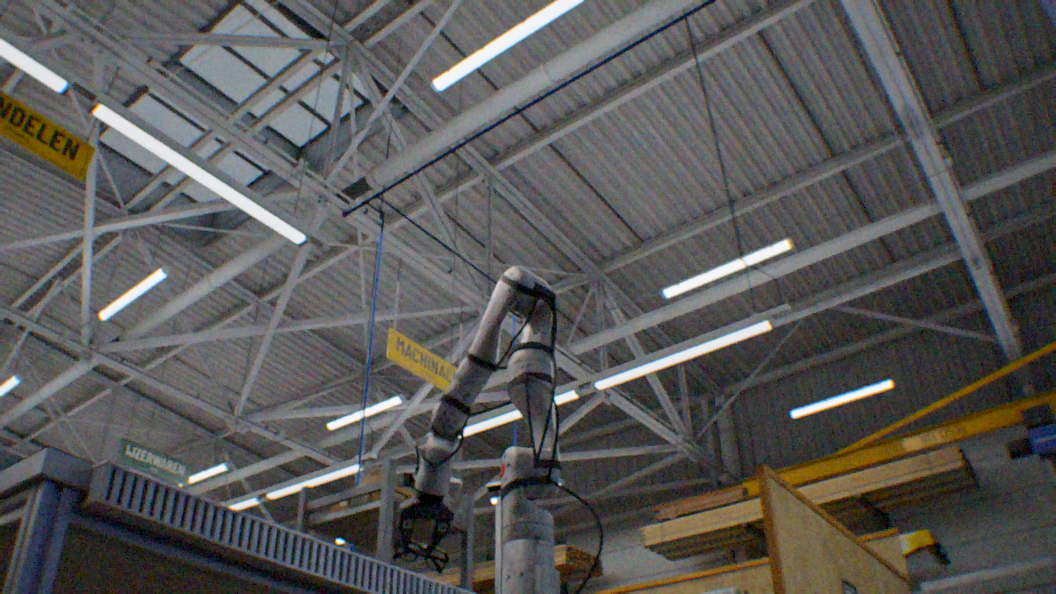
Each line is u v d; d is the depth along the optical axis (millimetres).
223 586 1060
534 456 1487
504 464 1508
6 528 785
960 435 5810
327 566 942
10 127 5698
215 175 4484
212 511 844
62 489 764
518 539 1409
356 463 7843
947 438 5869
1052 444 5266
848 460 6343
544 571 1373
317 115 11354
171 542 844
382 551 3029
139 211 12076
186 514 819
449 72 6410
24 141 5758
